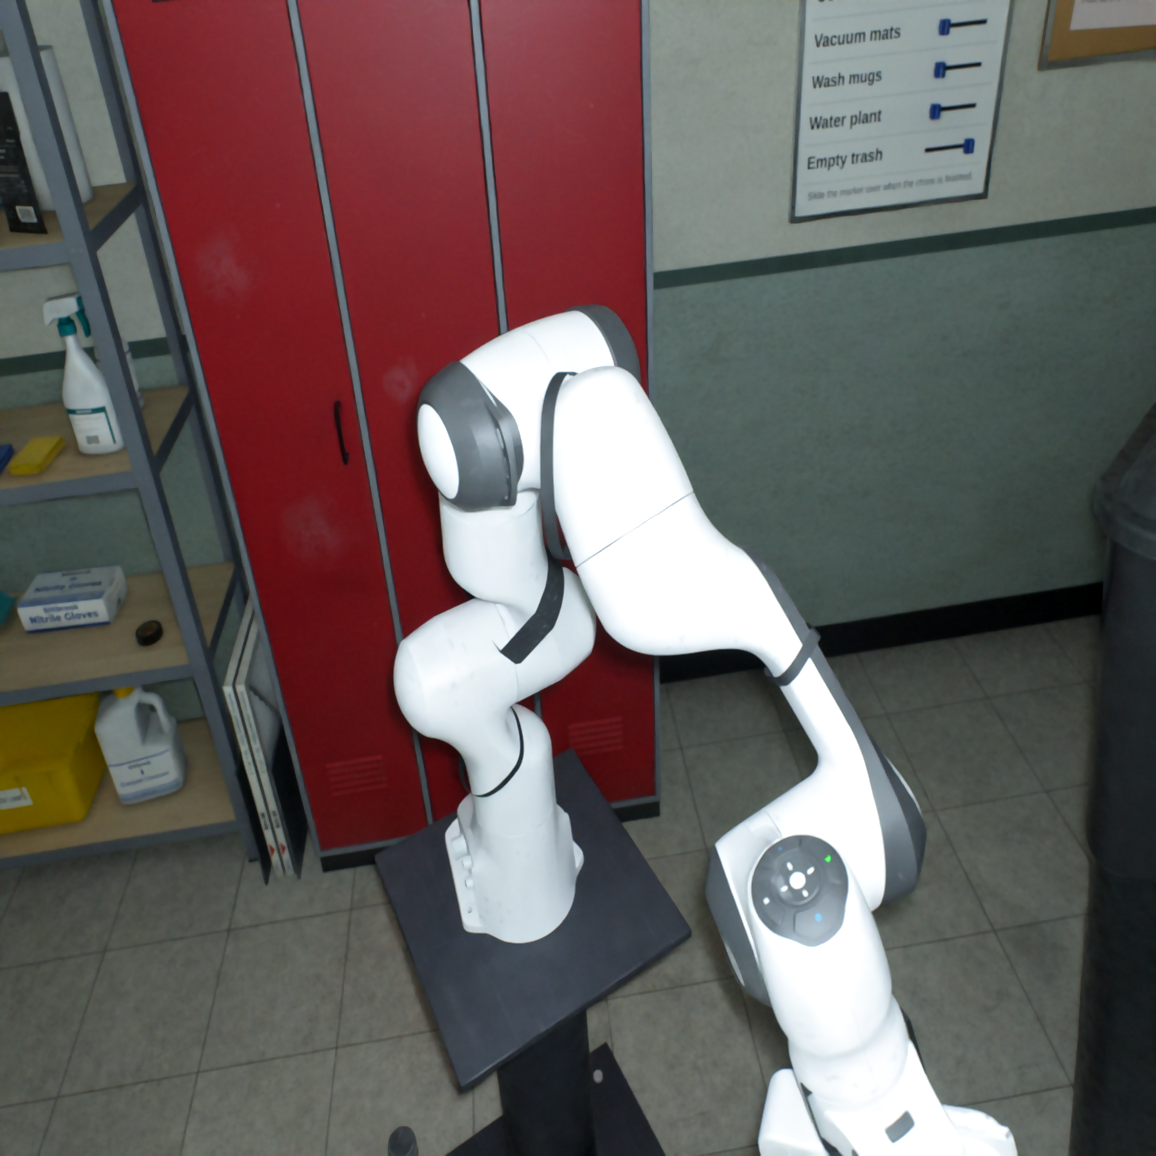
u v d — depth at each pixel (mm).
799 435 2402
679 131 2036
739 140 2059
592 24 1508
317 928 2172
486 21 1488
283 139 1530
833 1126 639
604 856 1271
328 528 1854
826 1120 644
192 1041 1984
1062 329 2357
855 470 2469
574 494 694
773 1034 1896
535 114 1558
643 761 2226
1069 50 2045
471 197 1606
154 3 1425
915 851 687
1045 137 2136
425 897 1244
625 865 1258
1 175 1651
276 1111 1857
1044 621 2772
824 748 719
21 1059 1984
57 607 2161
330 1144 1800
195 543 2337
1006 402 2431
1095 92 2104
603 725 2162
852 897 601
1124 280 2317
